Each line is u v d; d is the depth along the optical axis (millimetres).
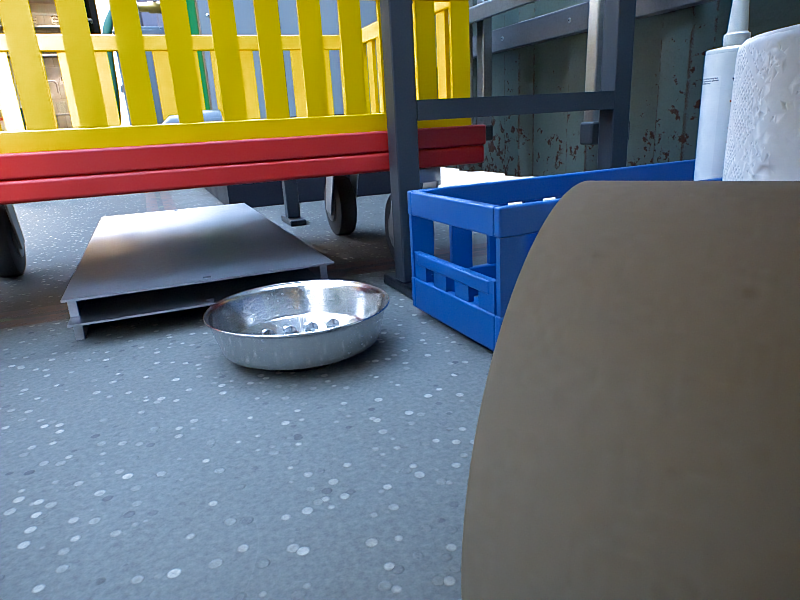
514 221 415
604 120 707
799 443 101
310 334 417
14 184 507
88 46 513
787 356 107
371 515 285
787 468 101
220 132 570
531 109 649
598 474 115
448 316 504
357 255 850
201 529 282
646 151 912
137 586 249
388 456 334
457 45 641
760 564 100
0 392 452
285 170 590
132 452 355
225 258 646
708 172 577
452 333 520
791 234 123
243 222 892
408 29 575
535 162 1176
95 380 463
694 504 106
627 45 676
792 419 102
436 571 248
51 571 261
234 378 452
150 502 305
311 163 599
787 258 118
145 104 541
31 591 250
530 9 1104
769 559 100
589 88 775
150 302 582
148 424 388
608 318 125
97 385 454
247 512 293
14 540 283
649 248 132
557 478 119
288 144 585
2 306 690
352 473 320
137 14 521
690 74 794
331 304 552
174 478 325
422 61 630
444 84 701
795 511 99
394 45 573
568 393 122
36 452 362
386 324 553
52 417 406
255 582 247
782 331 109
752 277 118
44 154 509
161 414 401
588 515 115
